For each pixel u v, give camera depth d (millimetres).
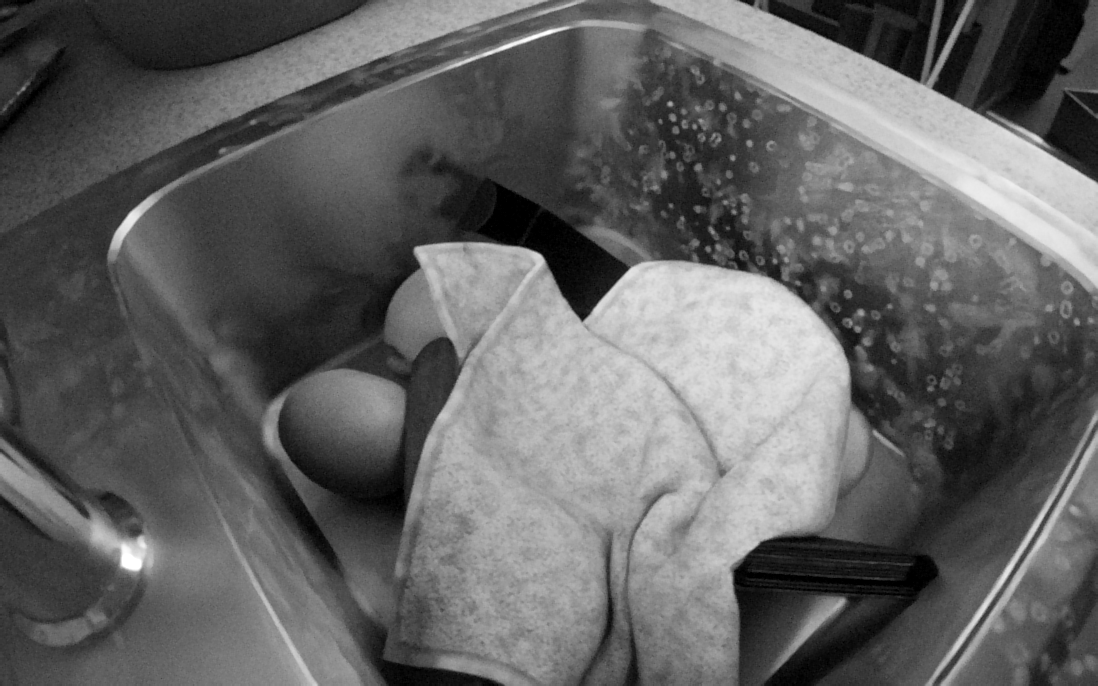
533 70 404
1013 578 159
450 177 416
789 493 247
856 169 318
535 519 275
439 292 361
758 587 235
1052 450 213
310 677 159
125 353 231
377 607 334
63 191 313
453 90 377
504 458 326
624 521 287
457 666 225
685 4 421
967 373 312
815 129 327
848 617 299
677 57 381
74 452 203
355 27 415
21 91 385
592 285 414
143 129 347
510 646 232
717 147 392
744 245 413
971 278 289
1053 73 2008
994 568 173
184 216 316
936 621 181
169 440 206
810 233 364
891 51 1666
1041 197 276
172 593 171
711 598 230
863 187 320
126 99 377
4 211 307
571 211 506
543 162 460
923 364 335
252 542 205
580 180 486
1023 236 257
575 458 329
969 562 201
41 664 155
